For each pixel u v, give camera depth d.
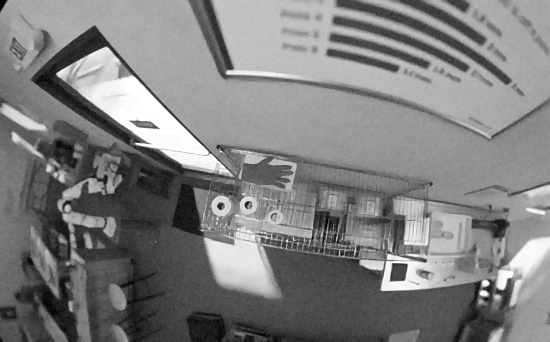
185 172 2.369
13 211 1.249
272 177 0.834
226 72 0.429
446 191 0.978
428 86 0.317
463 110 0.328
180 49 0.360
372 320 1.760
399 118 0.472
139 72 0.441
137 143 1.307
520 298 0.751
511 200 0.768
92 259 1.358
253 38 0.320
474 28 0.137
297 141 0.787
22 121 0.972
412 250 1.156
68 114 0.790
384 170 0.894
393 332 1.670
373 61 0.314
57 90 0.536
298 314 1.858
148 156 1.644
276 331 1.806
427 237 1.117
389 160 0.765
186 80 0.483
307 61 0.362
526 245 1.011
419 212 1.274
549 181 0.311
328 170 1.082
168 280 2.008
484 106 0.275
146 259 2.085
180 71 0.443
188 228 2.176
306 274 1.987
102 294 1.370
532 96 0.141
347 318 1.801
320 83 0.413
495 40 0.125
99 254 1.572
